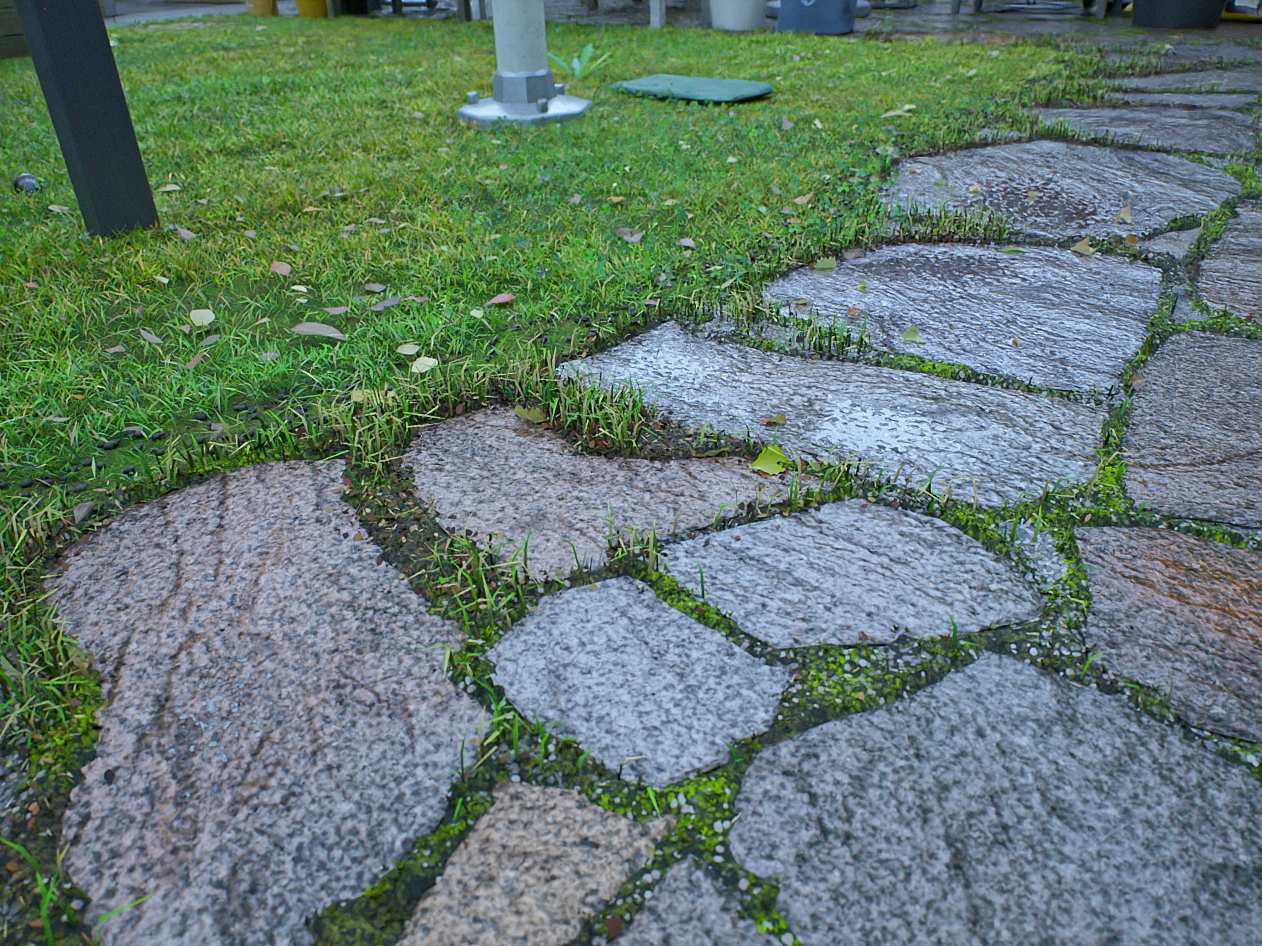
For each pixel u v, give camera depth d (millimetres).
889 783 471
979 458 749
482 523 688
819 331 977
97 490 724
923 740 495
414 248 1289
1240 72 2555
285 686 542
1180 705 511
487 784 478
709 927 405
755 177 1545
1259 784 462
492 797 469
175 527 693
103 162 1293
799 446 773
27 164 1883
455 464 764
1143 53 2891
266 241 1318
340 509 709
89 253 1274
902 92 2268
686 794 464
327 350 954
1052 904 410
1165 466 729
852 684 529
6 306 1086
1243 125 1901
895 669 542
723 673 544
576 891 422
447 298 1095
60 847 448
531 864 435
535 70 2031
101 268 1205
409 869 428
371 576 634
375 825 455
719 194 1425
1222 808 451
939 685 531
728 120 1905
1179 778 467
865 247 1223
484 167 1668
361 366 905
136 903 421
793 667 549
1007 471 731
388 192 1504
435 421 833
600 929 404
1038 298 1053
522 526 683
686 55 3004
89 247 1273
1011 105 1988
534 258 1203
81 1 1209
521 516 695
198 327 1053
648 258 1125
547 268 1196
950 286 1095
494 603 600
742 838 445
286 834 452
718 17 3787
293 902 420
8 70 3227
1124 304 1031
